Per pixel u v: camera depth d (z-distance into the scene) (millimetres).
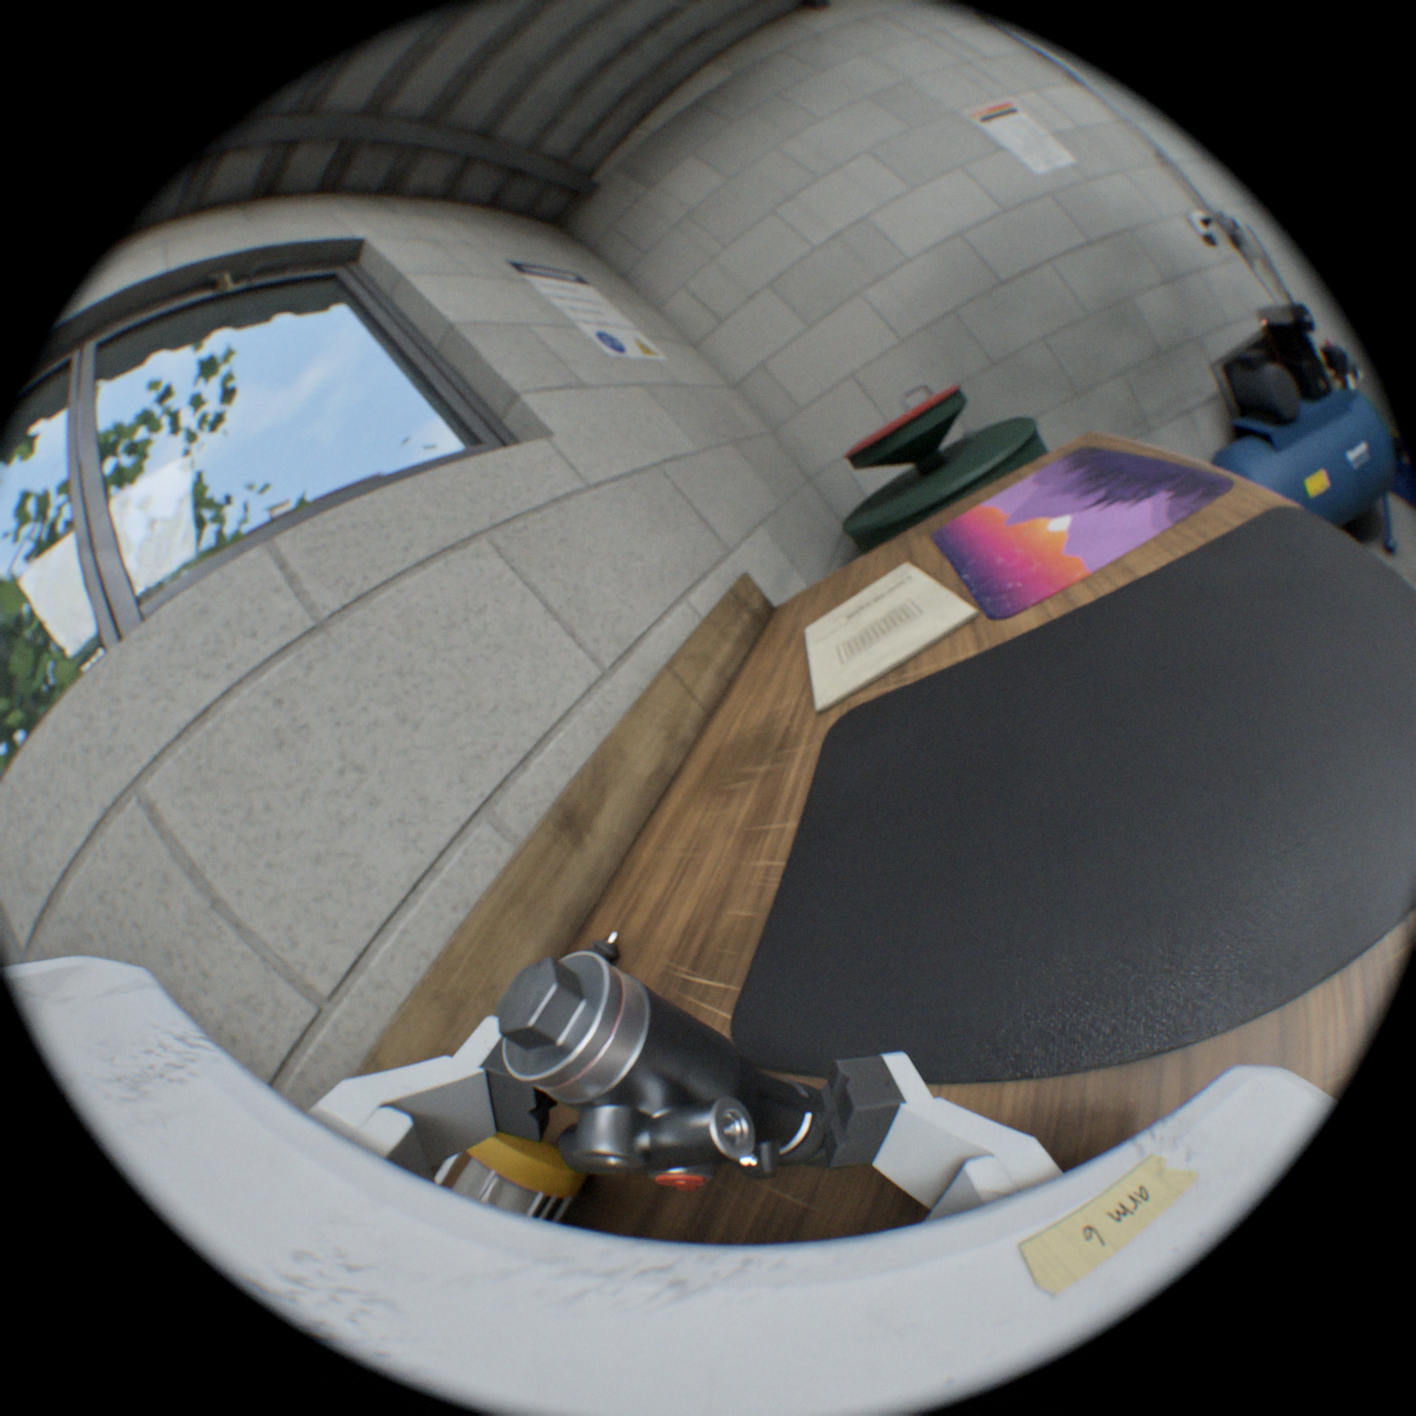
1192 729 113
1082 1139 50
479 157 478
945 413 738
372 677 297
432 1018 222
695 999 201
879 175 628
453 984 244
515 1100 52
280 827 211
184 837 153
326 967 197
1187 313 431
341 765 259
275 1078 129
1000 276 720
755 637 682
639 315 1009
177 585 209
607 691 466
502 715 372
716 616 629
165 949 111
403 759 297
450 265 517
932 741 239
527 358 575
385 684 304
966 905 148
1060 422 920
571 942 320
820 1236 68
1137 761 129
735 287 1038
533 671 411
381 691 300
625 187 849
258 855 192
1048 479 387
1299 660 72
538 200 837
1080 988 89
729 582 723
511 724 375
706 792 388
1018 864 144
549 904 322
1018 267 672
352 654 290
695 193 831
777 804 302
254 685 223
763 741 393
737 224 885
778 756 354
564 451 556
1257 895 55
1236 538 129
